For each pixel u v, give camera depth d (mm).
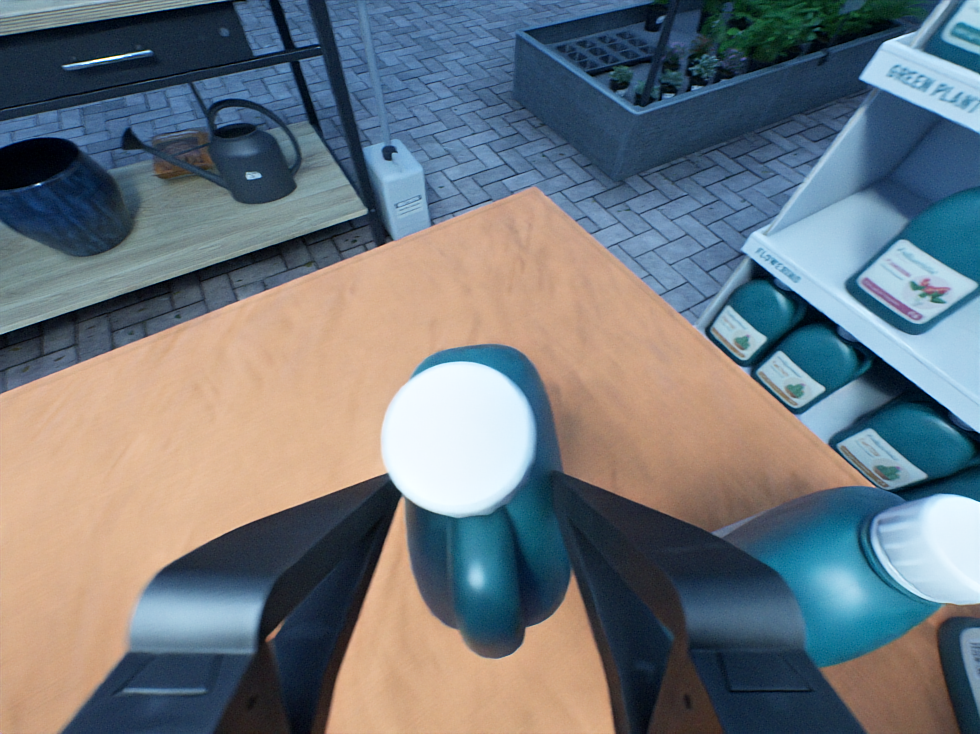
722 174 2031
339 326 494
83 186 1223
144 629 61
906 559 170
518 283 538
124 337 1435
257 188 1473
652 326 504
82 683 309
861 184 773
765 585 67
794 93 2187
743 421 438
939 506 168
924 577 165
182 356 466
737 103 2001
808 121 2325
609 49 2134
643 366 472
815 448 423
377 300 517
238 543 77
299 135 1775
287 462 403
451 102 2355
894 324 610
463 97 2388
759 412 444
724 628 64
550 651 326
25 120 2160
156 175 1528
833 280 666
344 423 427
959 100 442
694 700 62
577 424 432
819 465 413
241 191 1474
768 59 1968
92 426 419
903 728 305
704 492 396
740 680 60
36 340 1420
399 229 1649
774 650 64
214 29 972
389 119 2242
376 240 1651
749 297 801
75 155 1318
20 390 439
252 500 383
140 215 1476
